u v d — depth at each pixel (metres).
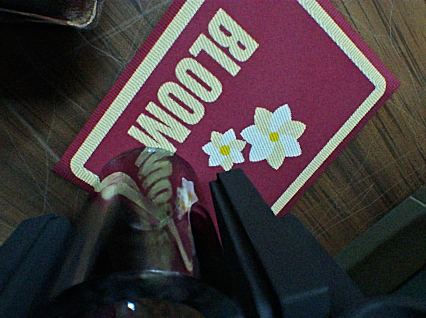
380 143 0.095
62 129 0.078
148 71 0.076
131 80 0.076
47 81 0.074
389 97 0.089
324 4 0.078
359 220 0.104
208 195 0.089
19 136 0.077
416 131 0.096
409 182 0.102
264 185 0.091
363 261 0.120
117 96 0.076
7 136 0.076
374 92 0.088
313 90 0.085
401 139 0.096
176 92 0.078
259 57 0.079
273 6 0.076
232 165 0.088
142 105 0.078
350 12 0.081
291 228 0.056
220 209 0.053
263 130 0.086
